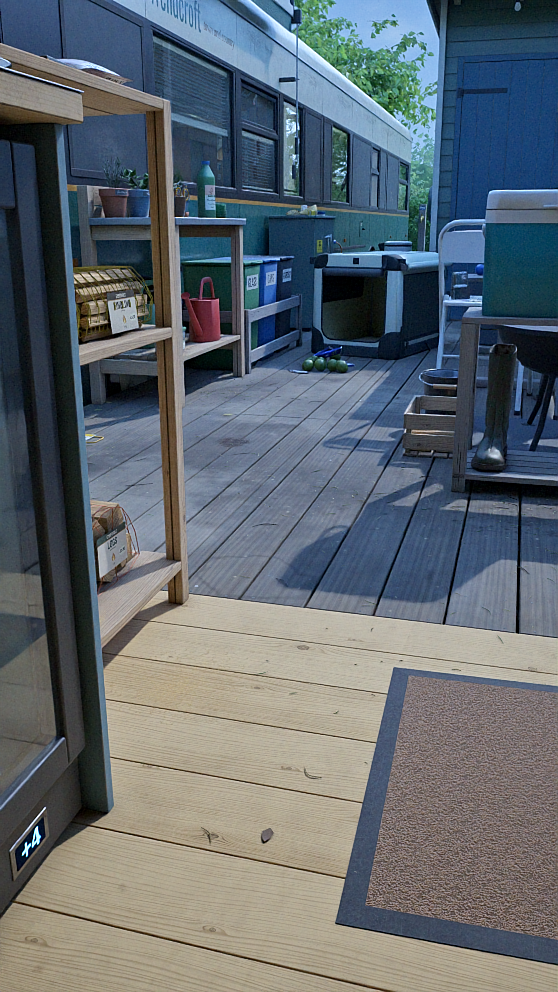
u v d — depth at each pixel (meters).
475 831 1.085
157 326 1.582
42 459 0.920
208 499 2.429
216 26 4.889
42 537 0.945
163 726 1.326
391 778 1.191
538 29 6.173
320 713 1.360
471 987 0.865
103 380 3.723
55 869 1.028
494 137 6.472
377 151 10.461
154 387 4.116
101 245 3.778
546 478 2.416
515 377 4.372
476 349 2.621
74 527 1.003
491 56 6.309
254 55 5.588
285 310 5.265
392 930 0.936
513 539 2.114
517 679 1.460
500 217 2.253
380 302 5.745
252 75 5.583
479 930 0.932
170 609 1.731
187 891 0.994
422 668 1.498
